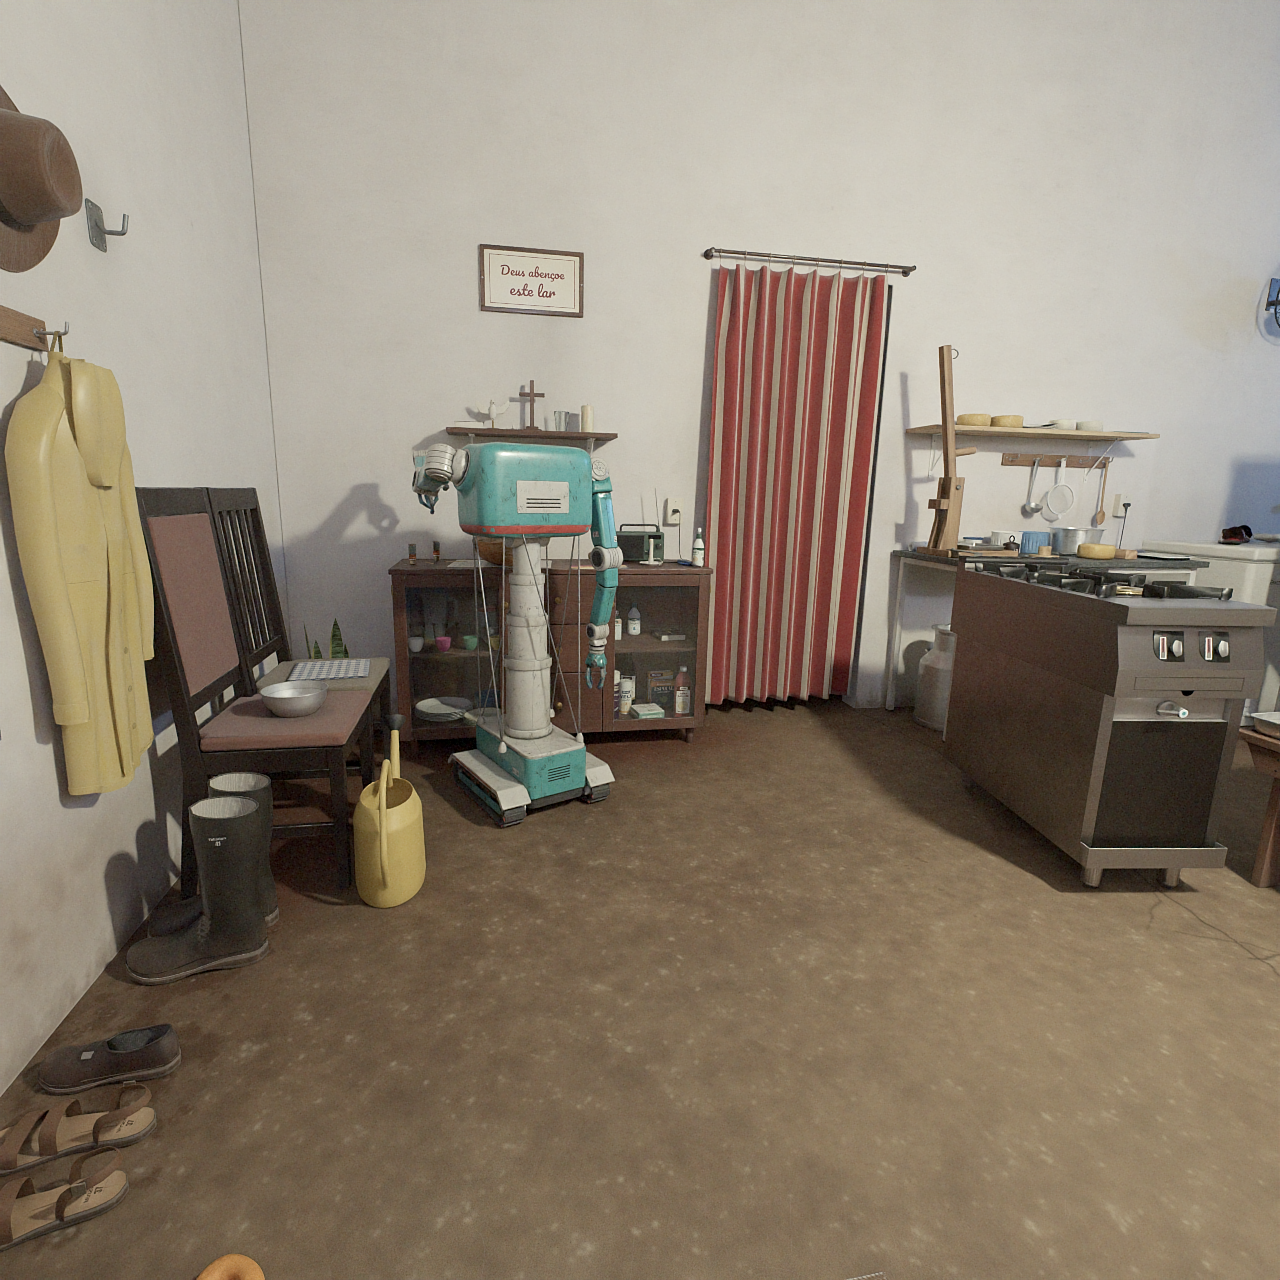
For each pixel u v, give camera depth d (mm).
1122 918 1894
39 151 1244
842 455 3333
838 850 2226
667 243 3064
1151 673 1837
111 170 1710
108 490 1499
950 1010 1540
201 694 1886
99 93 1664
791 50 2998
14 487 1285
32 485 1289
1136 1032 1487
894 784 2748
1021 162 3288
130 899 1732
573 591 2855
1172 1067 1397
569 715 2962
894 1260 1033
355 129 2756
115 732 1520
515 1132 1225
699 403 3235
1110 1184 1155
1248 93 3432
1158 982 1644
